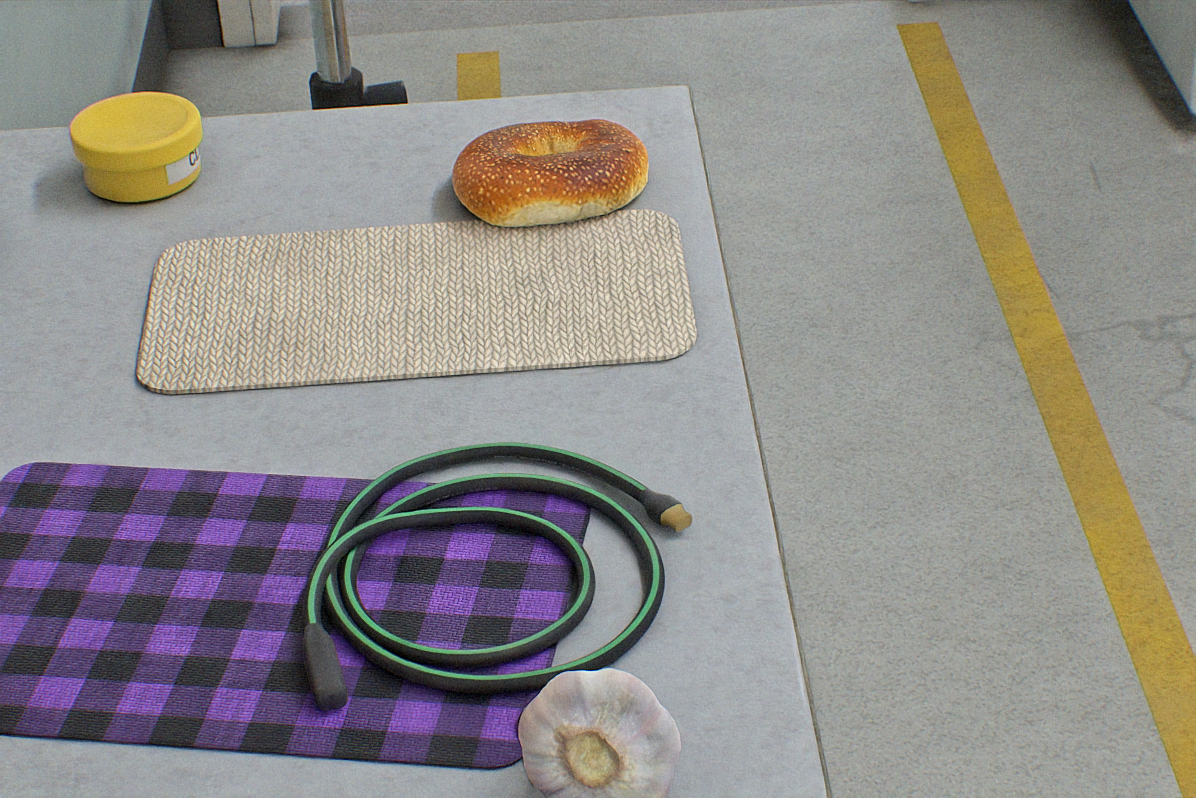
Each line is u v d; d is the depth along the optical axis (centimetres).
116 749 93.3
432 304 118.7
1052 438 262.6
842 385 272.9
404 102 198.4
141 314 119.7
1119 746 222.1
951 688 229.7
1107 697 227.7
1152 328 279.7
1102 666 231.3
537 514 104.3
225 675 96.4
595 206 123.8
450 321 117.3
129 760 92.7
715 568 100.9
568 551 101.2
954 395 270.3
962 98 329.1
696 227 124.3
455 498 105.5
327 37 193.3
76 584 101.7
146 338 117.2
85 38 288.0
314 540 103.5
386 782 91.1
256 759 92.5
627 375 113.2
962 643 235.1
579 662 95.1
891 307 286.0
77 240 126.1
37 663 97.5
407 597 100.0
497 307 118.2
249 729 93.7
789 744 91.8
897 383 272.7
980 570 244.3
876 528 250.8
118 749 93.3
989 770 220.2
